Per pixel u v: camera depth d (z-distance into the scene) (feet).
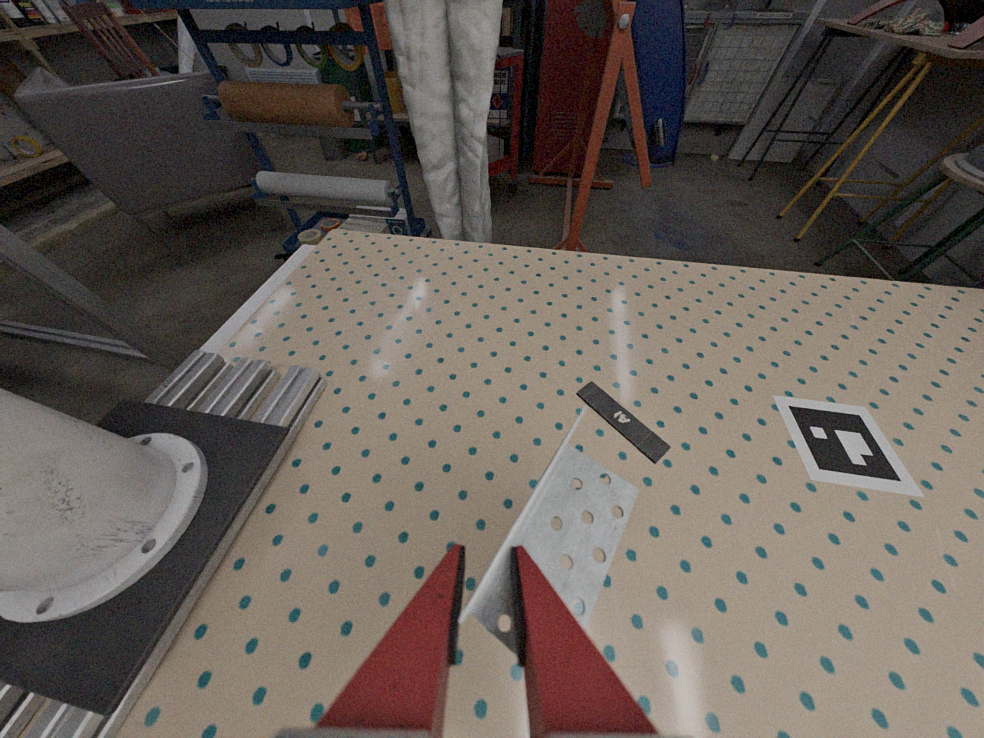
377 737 0.165
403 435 1.000
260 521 0.848
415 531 0.829
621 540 0.812
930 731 0.606
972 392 1.077
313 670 0.667
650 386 1.106
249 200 6.983
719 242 5.747
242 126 3.602
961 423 1.006
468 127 2.374
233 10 7.923
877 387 1.094
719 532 0.821
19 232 6.063
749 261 5.373
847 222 6.139
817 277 1.477
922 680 0.649
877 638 0.690
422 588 0.290
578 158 7.198
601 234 5.957
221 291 5.015
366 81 7.801
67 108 3.780
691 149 8.392
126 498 0.649
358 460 0.950
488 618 0.358
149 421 0.908
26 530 0.520
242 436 0.876
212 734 0.613
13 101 6.485
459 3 1.906
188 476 0.776
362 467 0.937
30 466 0.516
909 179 5.298
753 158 8.023
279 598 0.744
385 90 3.486
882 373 1.131
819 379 1.117
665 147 3.482
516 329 1.286
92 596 0.629
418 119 2.495
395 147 3.922
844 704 0.629
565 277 1.496
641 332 1.268
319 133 3.500
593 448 0.967
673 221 6.230
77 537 0.584
